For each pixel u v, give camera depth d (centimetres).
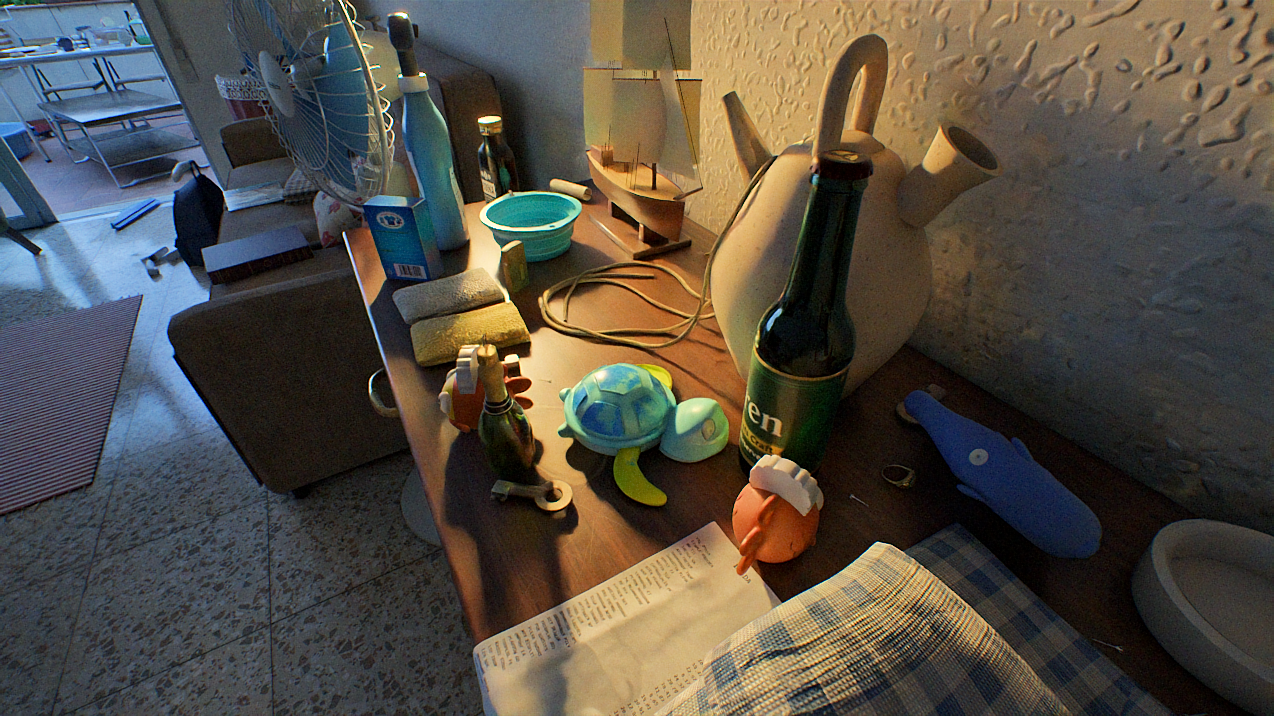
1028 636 28.3
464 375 39.9
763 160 40.8
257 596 121.9
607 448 40.2
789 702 18.9
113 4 512.1
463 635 113.7
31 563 129.9
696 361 50.8
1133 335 37.2
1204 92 30.4
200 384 114.1
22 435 166.0
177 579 125.7
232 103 272.9
